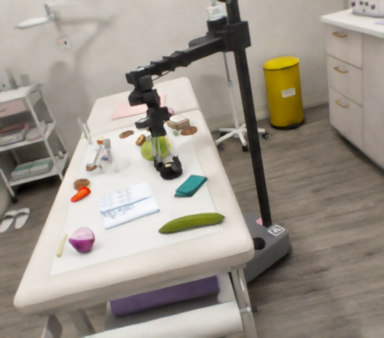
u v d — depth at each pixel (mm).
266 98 3411
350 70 2326
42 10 2915
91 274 1014
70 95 3229
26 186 3372
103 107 2381
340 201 2200
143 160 1564
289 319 1596
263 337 1550
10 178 3103
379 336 1443
